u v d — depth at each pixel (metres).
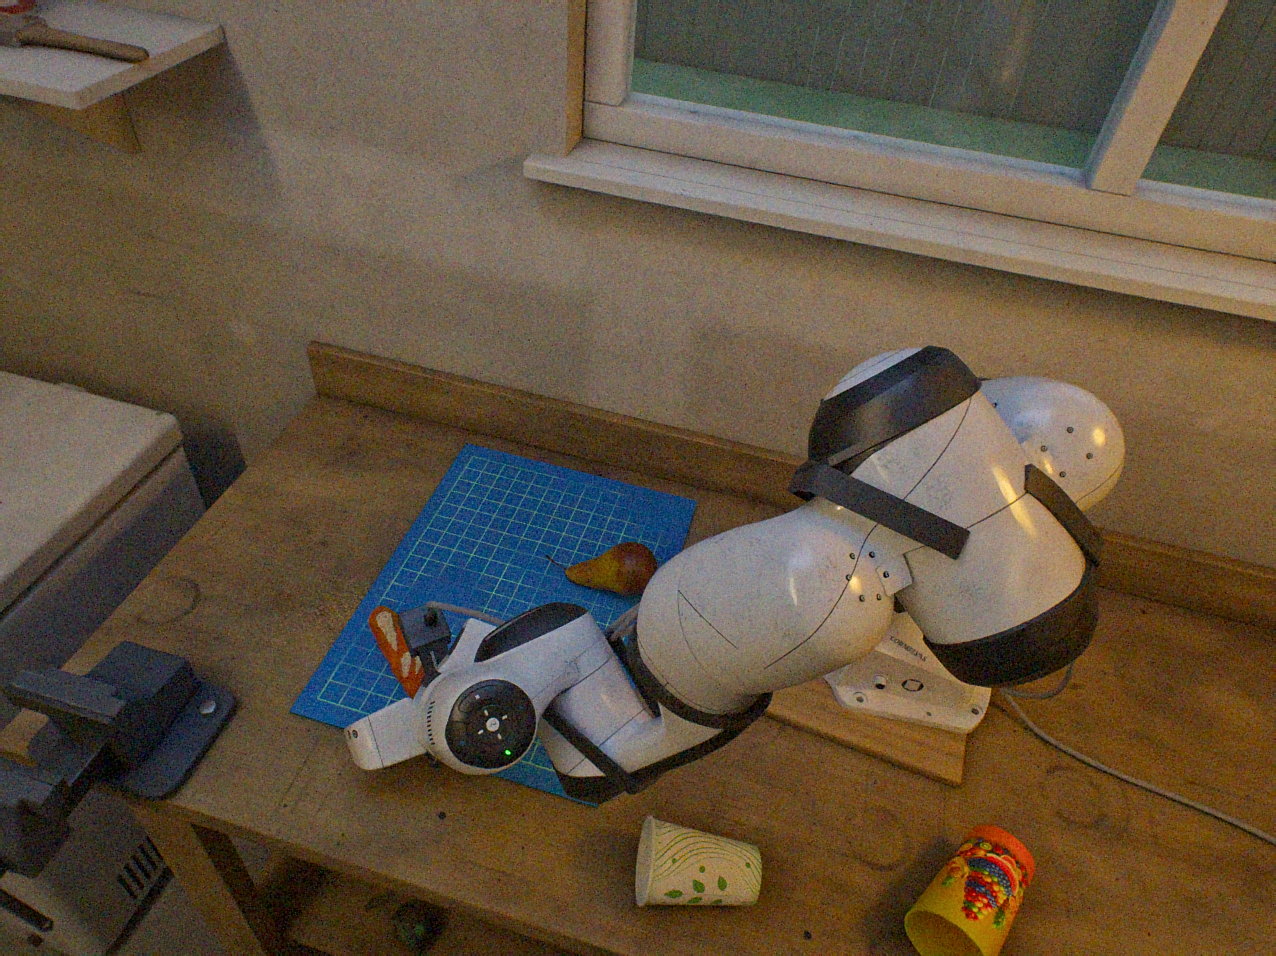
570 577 1.125
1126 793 0.980
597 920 0.843
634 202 1.049
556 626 0.761
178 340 1.434
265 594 1.096
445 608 0.849
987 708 1.047
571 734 0.742
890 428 0.506
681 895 0.820
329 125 1.098
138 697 0.881
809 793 0.952
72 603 1.273
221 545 1.149
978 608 0.505
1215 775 1.004
